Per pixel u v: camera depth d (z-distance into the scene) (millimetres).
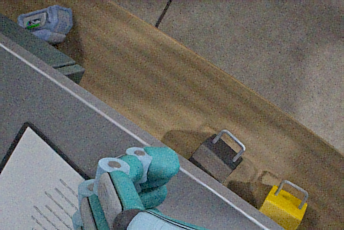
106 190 205
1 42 614
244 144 1155
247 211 573
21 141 643
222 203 573
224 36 1368
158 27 1428
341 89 1299
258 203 1192
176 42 1130
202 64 1125
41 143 632
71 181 634
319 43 1278
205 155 1097
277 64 1341
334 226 1140
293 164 1127
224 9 1340
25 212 681
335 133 1347
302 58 1310
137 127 605
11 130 648
